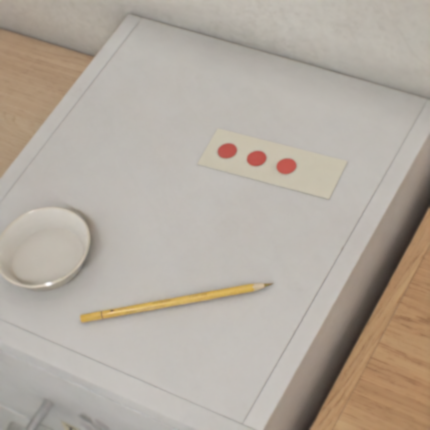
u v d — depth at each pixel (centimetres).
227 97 119.0
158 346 102.7
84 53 139.9
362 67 116.5
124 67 123.9
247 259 106.7
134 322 104.6
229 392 98.9
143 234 110.3
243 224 109.2
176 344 102.5
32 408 116.2
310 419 107.0
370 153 111.8
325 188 110.1
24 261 110.1
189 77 121.6
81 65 138.2
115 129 118.8
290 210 109.3
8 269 109.0
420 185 115.1
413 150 111.2
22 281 108.7
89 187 114.8
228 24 121.9
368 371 104.8
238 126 116.5
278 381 98.8
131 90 121.8
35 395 112.5
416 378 103.7
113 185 114.5
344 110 115.5
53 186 115.6
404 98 115.2
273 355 100.4
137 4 127.2
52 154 118.2
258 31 120.4
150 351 102.5
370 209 107.9
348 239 106.3
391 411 102.1
